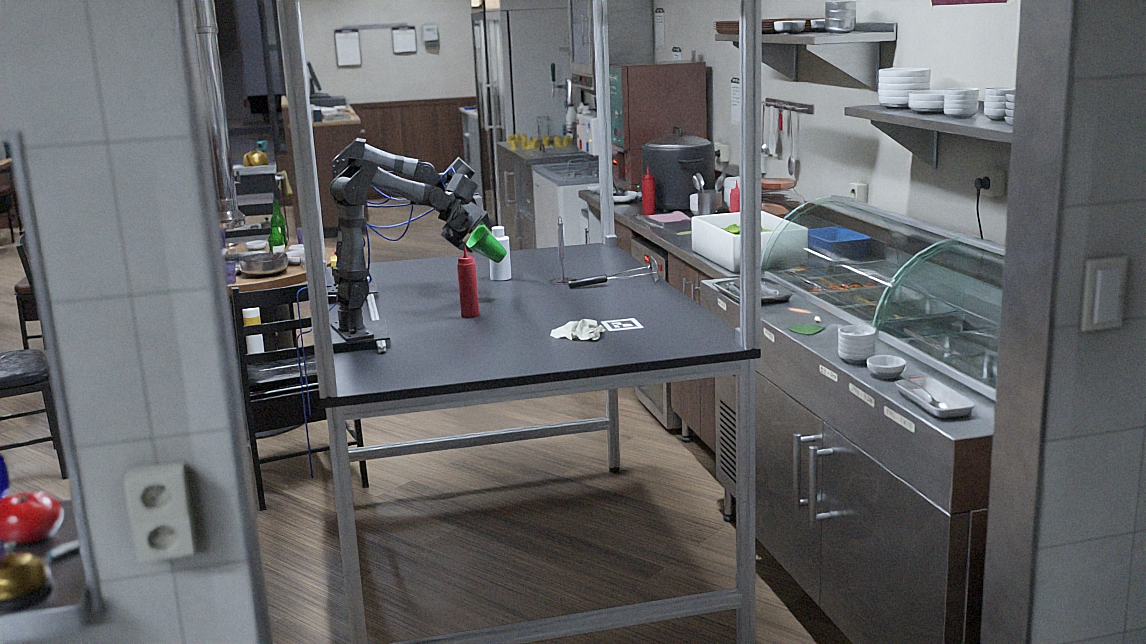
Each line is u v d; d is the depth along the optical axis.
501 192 7.656
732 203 4.414
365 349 2.908
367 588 3.510
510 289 3.472
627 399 5.100
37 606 1.479
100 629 1.554
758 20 2.558
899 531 2.555
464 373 2.679
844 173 4.155
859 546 2.761
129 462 1.506
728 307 3.462
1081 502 1.926
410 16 10.697
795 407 3.050
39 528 1.629
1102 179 1.774
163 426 1.505
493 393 2.650
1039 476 1.885
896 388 2.598
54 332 1.441
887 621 2.658
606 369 2.689
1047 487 1.900
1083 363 1.854
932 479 2.386
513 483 4.245
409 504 4.101
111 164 1.407
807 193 4.479
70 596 1.501
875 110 3.399
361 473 4.250
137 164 1.415
